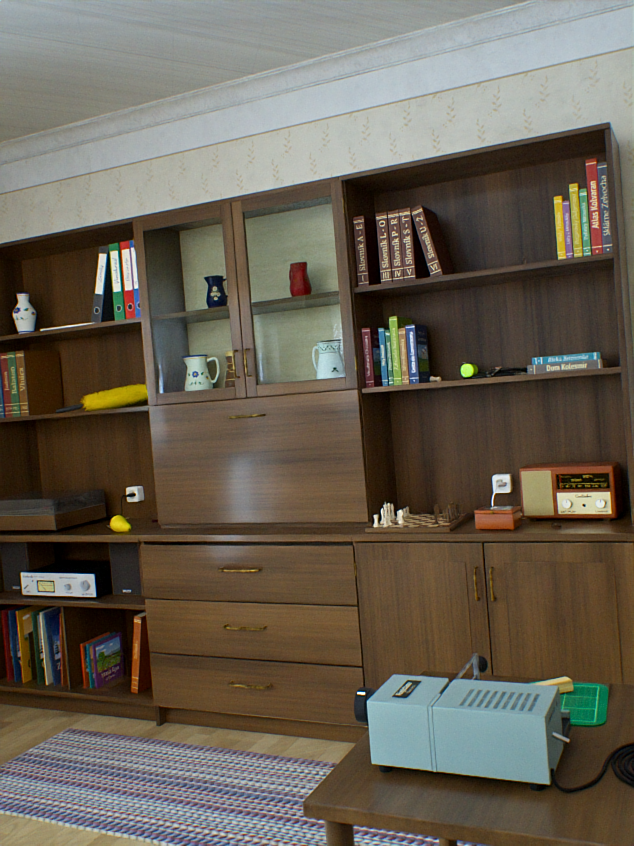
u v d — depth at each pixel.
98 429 3.880
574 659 2.595
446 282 2.916
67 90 3.380
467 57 3.084
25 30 2.829
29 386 3.746
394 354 3.000
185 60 3.180
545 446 3.038
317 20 2.931
